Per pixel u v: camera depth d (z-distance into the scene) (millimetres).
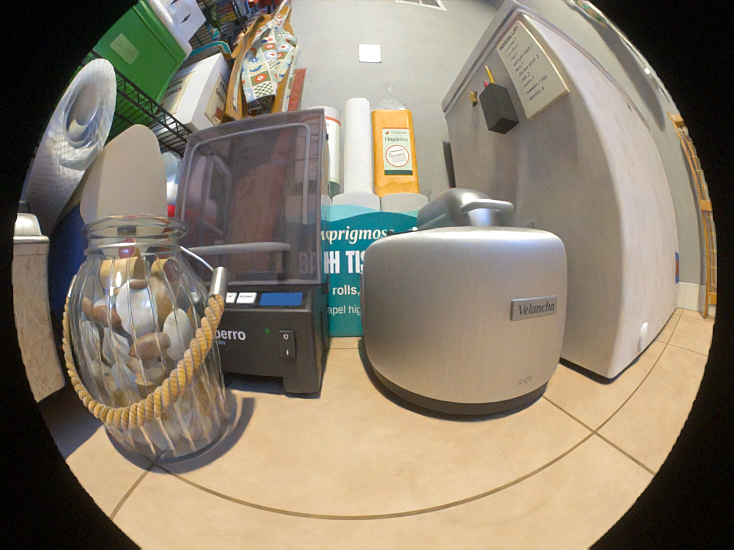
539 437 146
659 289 170
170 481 82
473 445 167
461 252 201
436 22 766
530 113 291
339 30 750
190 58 338
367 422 226
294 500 111
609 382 172
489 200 242
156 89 256
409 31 764
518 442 152
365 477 143
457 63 781
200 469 115
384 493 124
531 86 256
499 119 349
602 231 202
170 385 108
